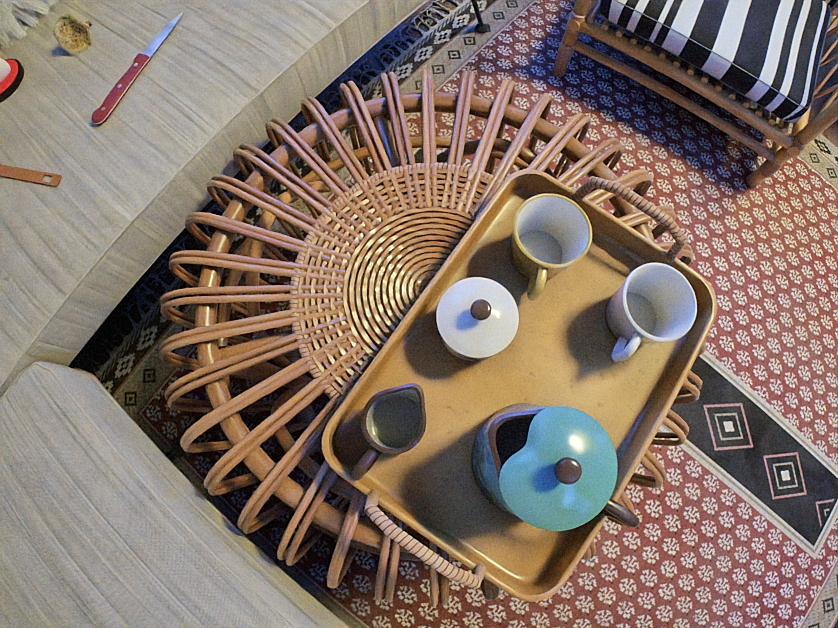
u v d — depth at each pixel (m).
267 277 0.966
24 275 0.500
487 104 0.556
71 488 0.442
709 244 0.976
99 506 0.438
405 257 0.498
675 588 0.808
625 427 0.445
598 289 0.479
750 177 0.996
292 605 0.451
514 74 1.085
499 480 0.321
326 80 0.656
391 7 0.651
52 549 0.423
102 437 0.464
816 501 0.836
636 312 0.466
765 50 0.781
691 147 1.036
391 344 0.434
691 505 0.846
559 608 0.807
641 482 0.537
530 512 0.310
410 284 0.491
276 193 1.012
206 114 0.552
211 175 0.590
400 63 1.096
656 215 0.419
